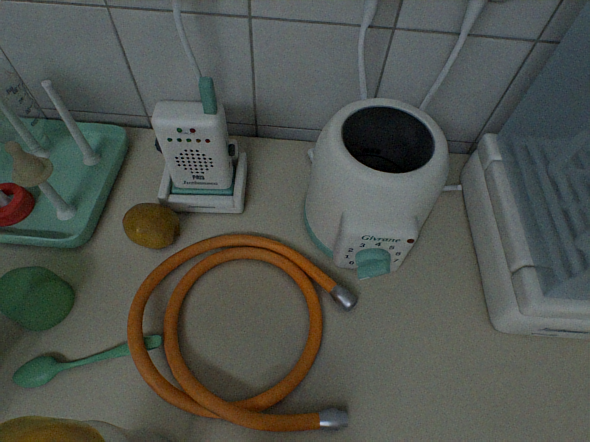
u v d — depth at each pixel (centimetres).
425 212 34.6
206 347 35.5
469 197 42.9
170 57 43.6
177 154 37.7
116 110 51.0
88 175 45.4
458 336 37.1
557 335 35.1
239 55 42.8
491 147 39.9
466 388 34.5
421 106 43.0
